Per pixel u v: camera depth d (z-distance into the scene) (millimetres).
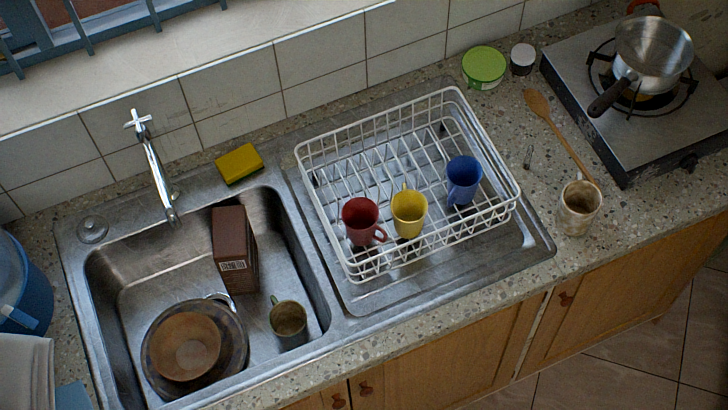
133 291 1808
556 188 1718
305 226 1683
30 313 1521
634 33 1742
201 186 1737
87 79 1571
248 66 1630
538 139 1780
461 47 1886
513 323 1860
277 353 1730
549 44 1912
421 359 1775
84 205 1722
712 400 2394
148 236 1713
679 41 1707
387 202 1715
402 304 1593
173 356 1719
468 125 1719
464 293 1600
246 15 1643
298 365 1535
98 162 1672
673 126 1695
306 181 1657
